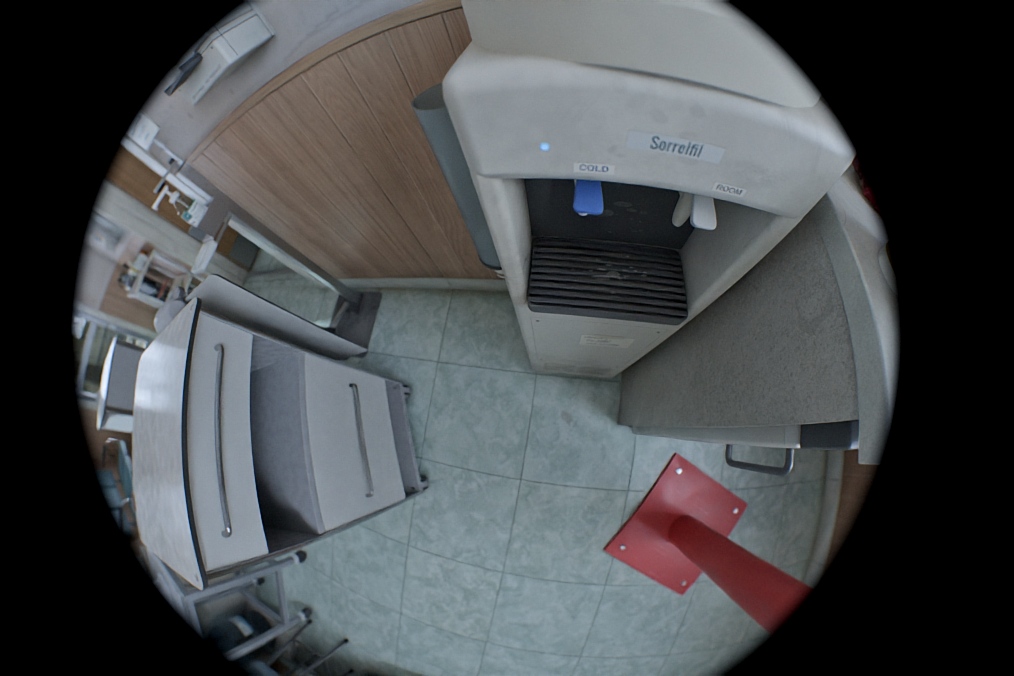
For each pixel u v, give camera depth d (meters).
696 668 0.420
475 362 1.079
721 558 0.403
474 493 0.926
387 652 0.725
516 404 0.996
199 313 0.303
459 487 0.944
